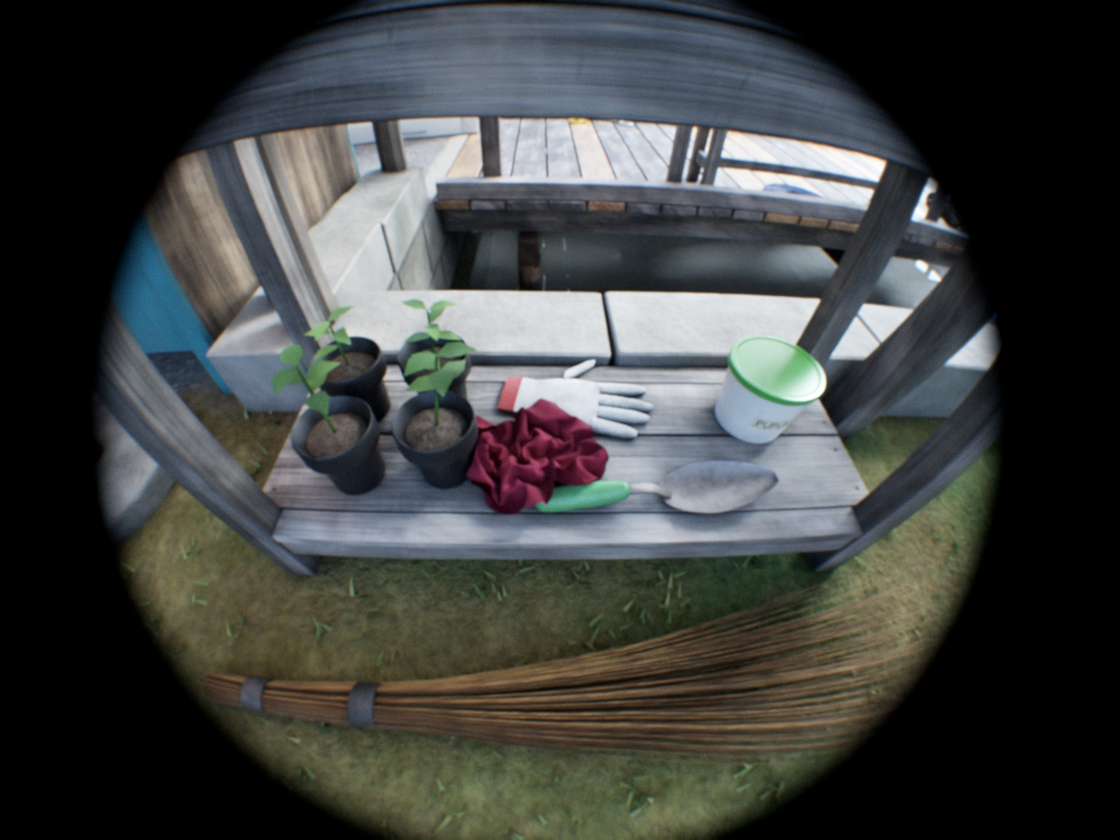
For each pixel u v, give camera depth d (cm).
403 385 59.8
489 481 45.5
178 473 32.8
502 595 52.6
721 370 63.6
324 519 45.2
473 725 38.6
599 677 43.3
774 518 46.5
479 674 43.5
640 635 49.6
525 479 46.0
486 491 46.8
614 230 158.5
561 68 13.0
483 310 69.6
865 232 44.3
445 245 160.6
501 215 153.3
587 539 44.6
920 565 54.7
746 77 13.0
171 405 29.9
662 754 40.7
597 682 43.9
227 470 36.9
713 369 63.7
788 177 177.3
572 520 46.1
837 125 13.9
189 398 74.6
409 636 48.7
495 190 137.7
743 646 44.3
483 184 136.0
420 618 50.3
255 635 47.3
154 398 28.0
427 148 186.9
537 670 43.3
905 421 74.7
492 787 38.4
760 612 48.6
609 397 57.4
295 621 48.9
